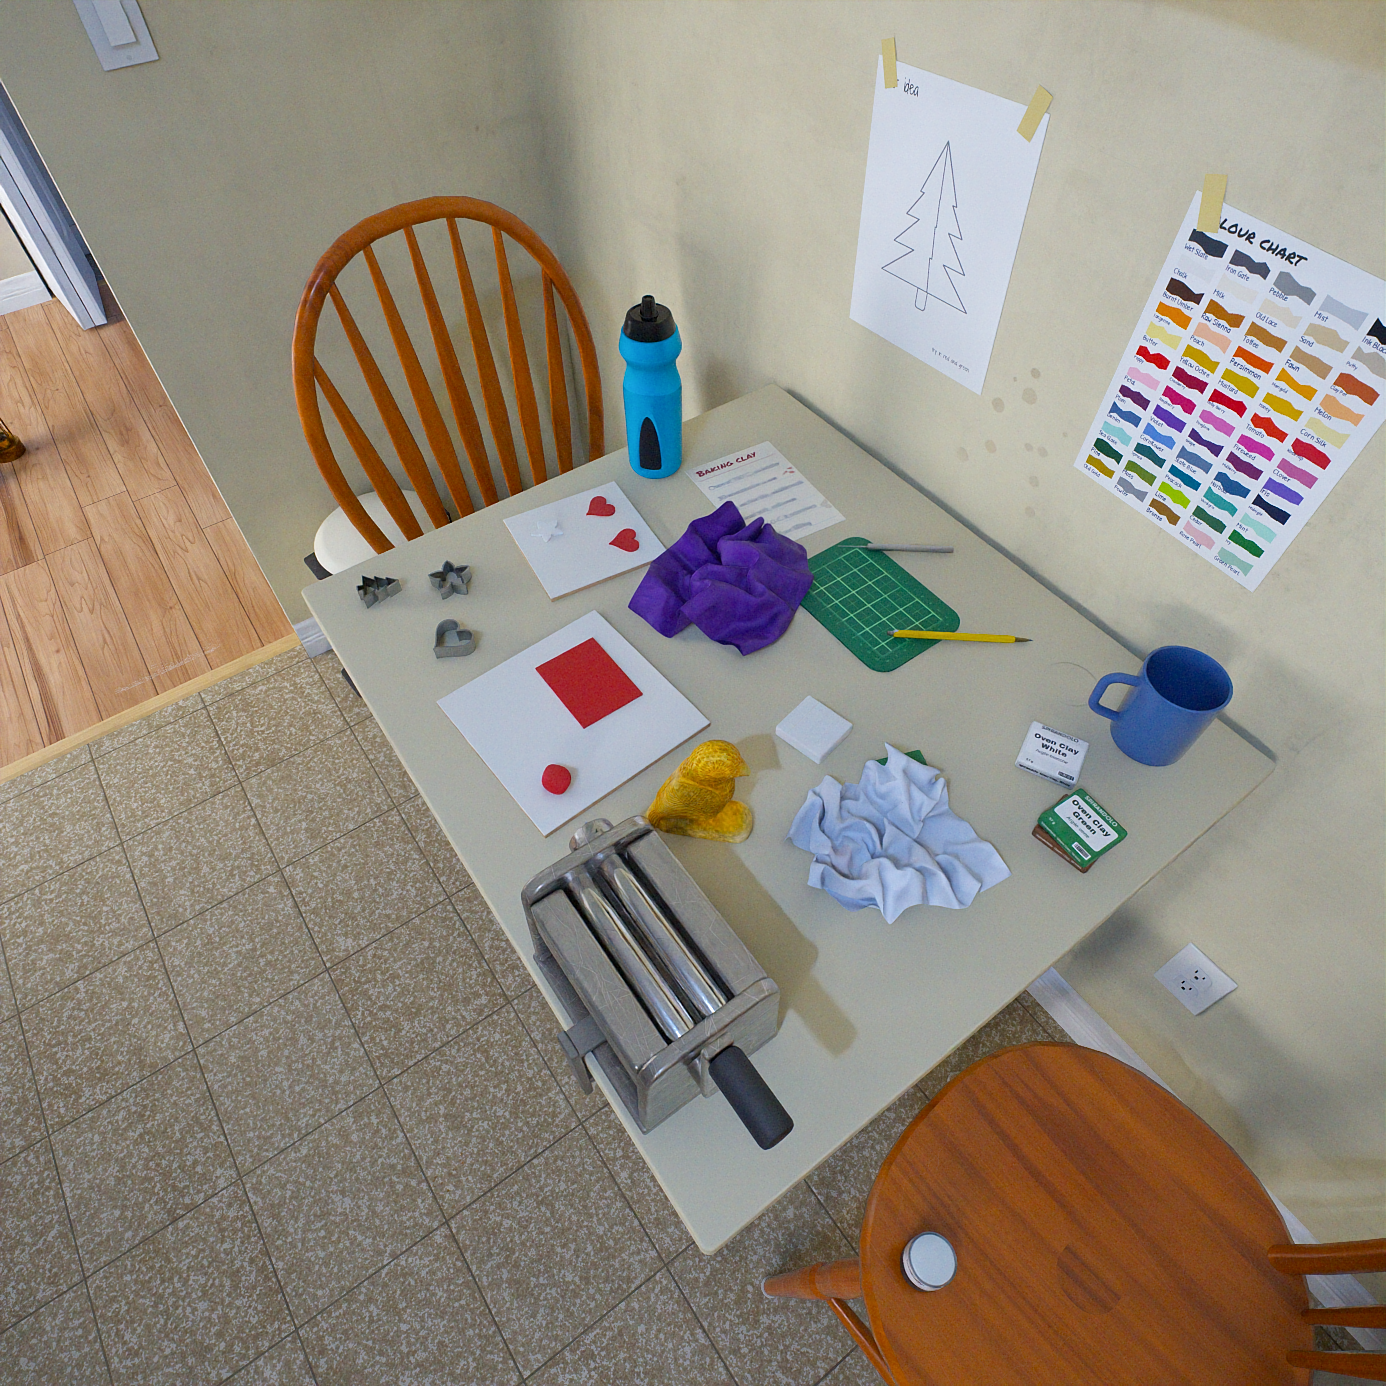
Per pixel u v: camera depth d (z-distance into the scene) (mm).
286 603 1807
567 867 649
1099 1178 912
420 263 1150
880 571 1019
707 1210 630
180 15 1111
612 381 1718
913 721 893
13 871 1610
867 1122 672
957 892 766
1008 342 910
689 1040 573
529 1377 1158
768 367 1276
